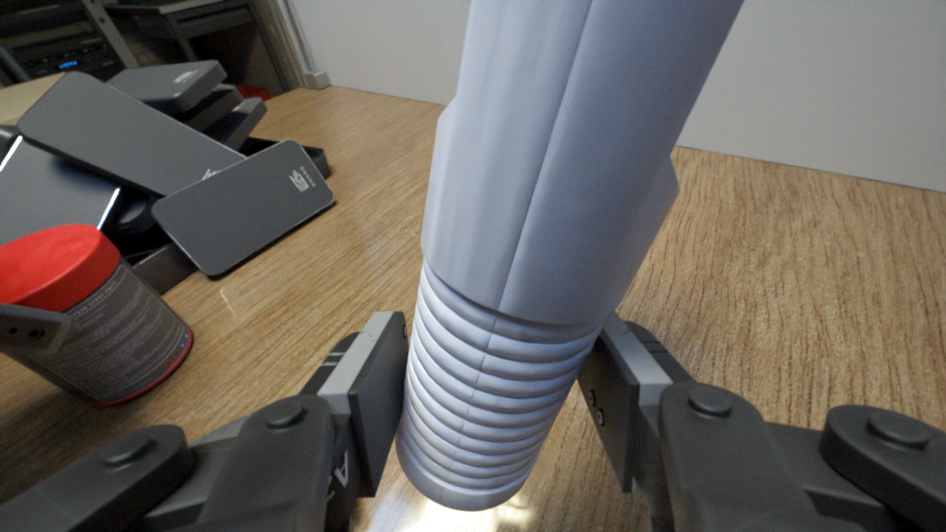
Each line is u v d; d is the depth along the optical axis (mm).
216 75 381
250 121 437
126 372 240
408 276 312
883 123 314
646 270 289
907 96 298
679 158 401
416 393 81
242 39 2779
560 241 50
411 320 277
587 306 58
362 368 69
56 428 243
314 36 672
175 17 2146
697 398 51
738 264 283
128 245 362
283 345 273
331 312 292
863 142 328
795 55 321
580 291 55
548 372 66
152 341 248
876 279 260
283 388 247
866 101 313
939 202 310
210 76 375
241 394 247
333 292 308
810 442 51
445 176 56
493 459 80
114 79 407
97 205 309
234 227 340
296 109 647
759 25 324
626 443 63
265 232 356
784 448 51
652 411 59
